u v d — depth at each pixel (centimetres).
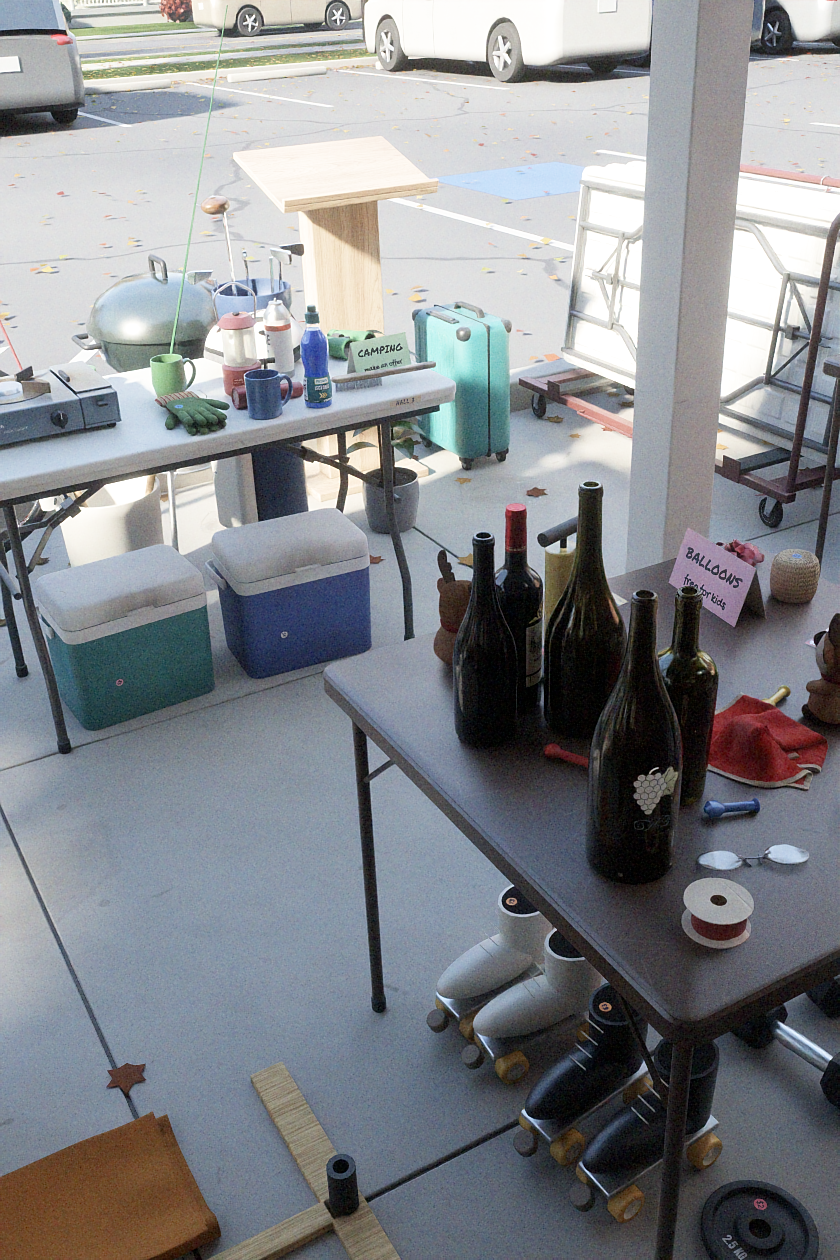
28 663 337.5
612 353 478.4
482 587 158.3
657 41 192.2
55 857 262.9
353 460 442.3
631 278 461.6
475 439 443.3
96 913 246.8
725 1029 126.2
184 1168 192.7
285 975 229.6
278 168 395.8
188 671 313.3
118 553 344.8
